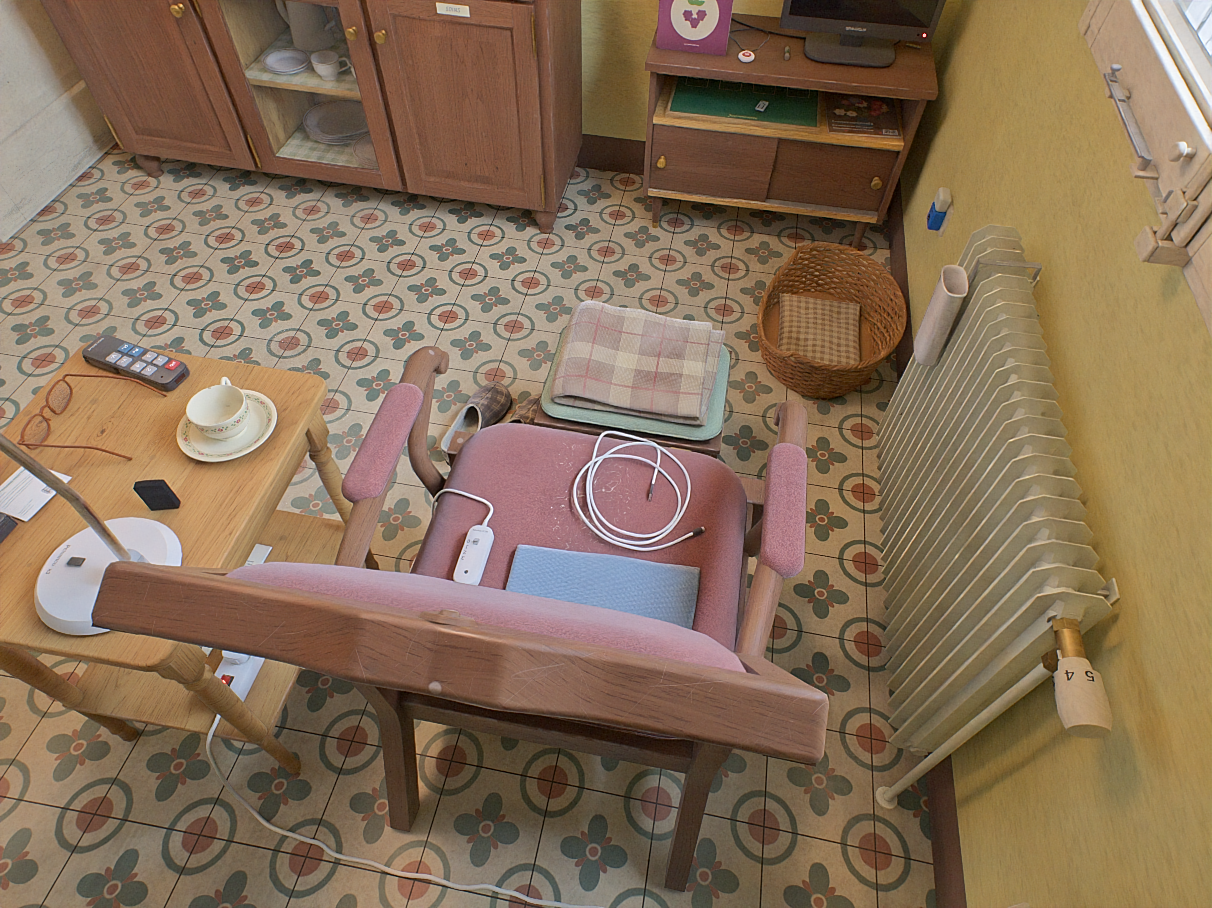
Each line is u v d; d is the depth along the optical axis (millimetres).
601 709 514
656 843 1380
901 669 1340
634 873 1351
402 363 2107
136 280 2292
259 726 1256
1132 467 959
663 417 1574
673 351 1645
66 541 1007
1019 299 1222
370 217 2513
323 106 2620
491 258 2398
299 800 1414
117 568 565
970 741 1292
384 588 609
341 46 2411
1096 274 1126
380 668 504
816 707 514
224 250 2389
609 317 1692
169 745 1471
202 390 1121
